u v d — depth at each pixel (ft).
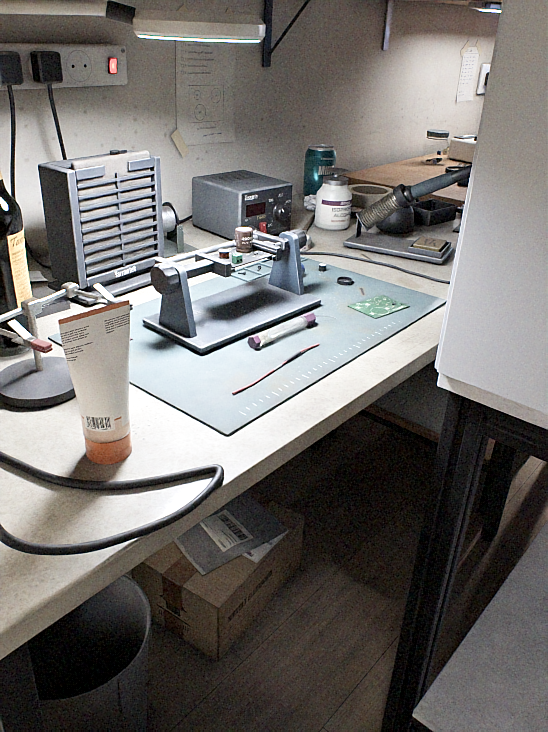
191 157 3.873
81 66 3.018
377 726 3.617
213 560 4.002
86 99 3.217
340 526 5.053
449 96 6.045
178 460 1.786
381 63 5.033
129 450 1.791
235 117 4.037
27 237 3.228
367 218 3.503
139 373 2.194
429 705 2.933
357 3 4.564
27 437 1.855
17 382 2.030
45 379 2.043
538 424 1.981
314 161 4.297
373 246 3.481
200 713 3.644
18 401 1.976
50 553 1.353
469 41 5.979
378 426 6.343
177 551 4.090
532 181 1.729
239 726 3.586
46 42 2.966
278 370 2.253
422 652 2.732
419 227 3.993
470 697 2.977
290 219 3.715
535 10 1.587
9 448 1.804
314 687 3.815
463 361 2.059
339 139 4.952
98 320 1.619
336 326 2.603
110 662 3.715
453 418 2.221
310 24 4.269
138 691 3.147
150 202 2.847
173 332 2.411
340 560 4.731
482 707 2.935
